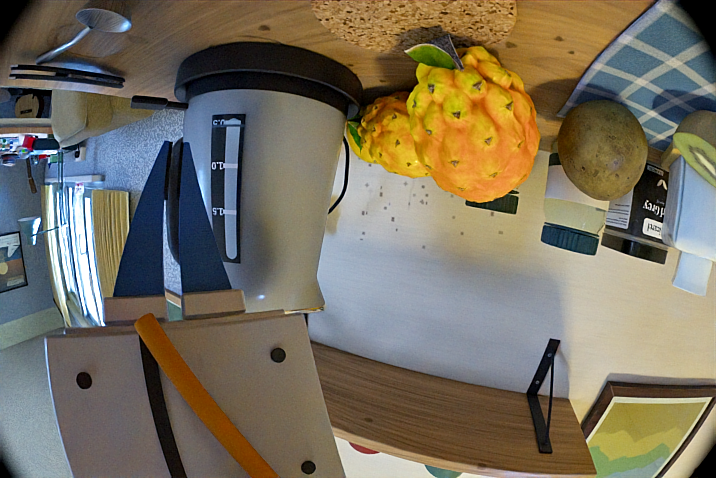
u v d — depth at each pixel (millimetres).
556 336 376
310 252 237
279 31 132
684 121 70
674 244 127
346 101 222
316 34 137
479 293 416
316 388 107
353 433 325
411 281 454
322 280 515
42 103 1173
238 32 129
